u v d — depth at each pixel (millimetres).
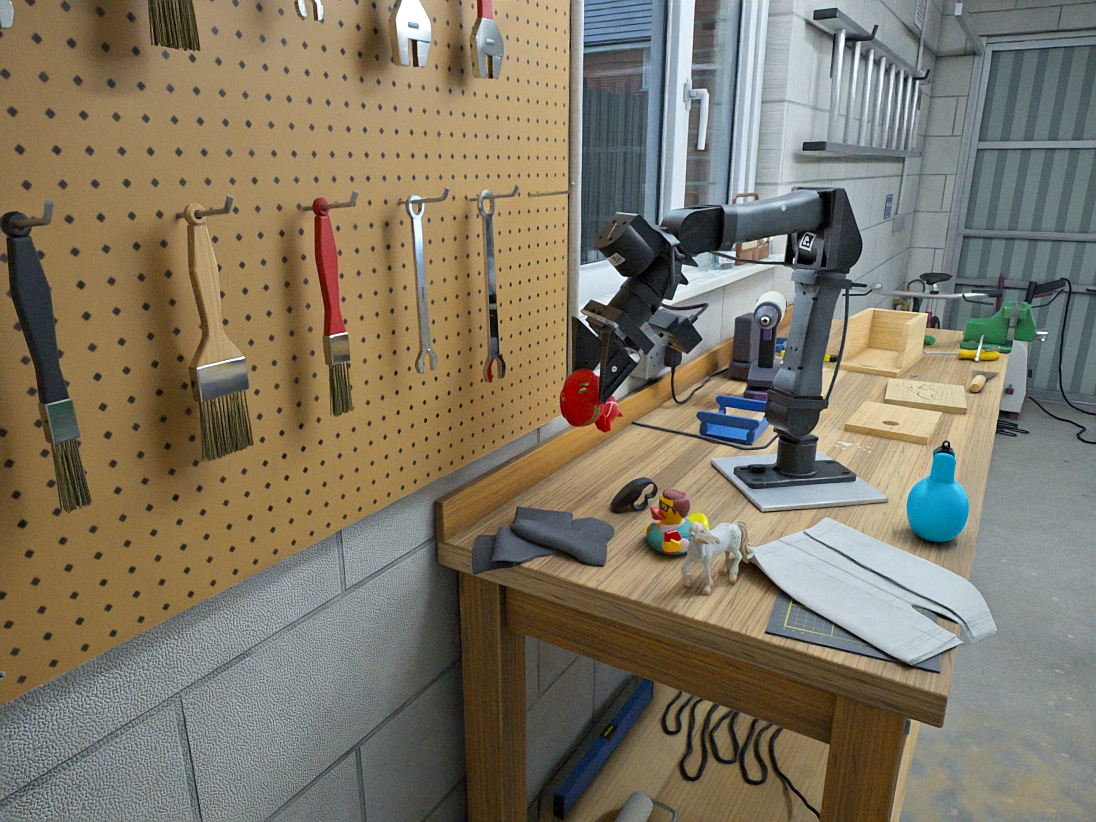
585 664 1609
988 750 1944
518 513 1125
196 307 692
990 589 2683
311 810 959
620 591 955
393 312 912
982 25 4495
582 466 1352
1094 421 4446
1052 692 2158
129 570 677
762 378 1654
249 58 698
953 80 4637
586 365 1113
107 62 594
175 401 689
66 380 606
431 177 932
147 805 755
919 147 4652
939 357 2121
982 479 1296
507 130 1047
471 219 1011
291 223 766
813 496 1207
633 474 1317
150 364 663
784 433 1262
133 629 689
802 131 2383
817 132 2540
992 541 3025
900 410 1612
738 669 921
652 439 1485
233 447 709
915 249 4976
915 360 2050
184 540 719
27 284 544
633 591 955
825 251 1139
